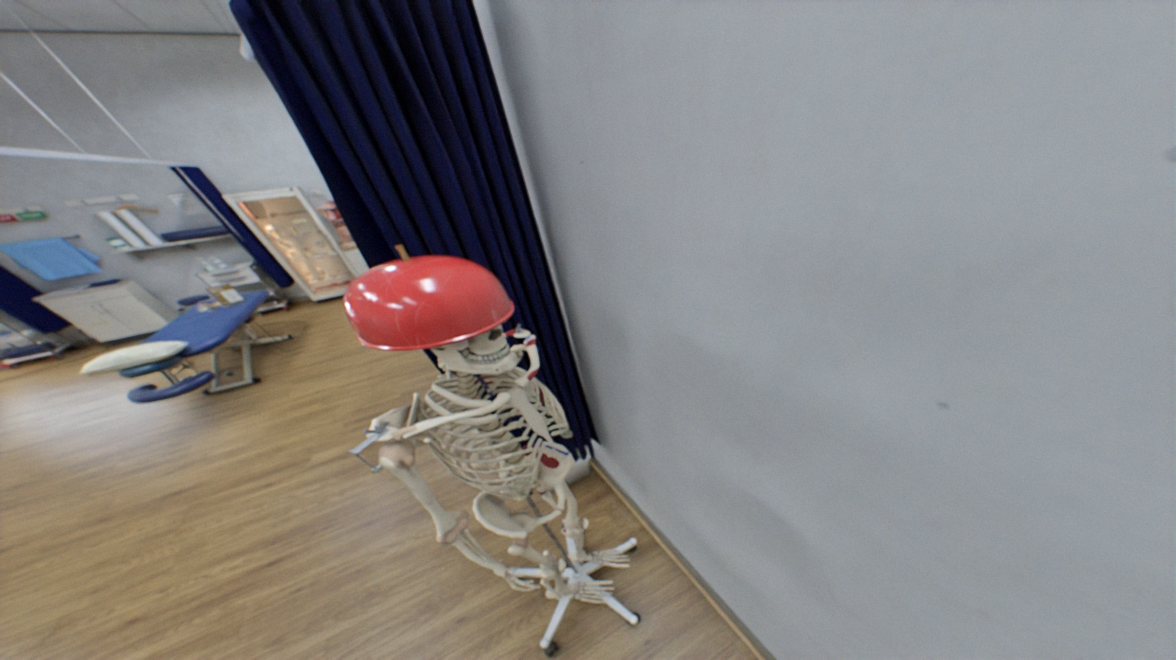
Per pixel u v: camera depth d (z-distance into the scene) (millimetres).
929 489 417
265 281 5148
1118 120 204
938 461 391
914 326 344
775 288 454
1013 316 282
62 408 3269
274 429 2685
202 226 4505
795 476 611
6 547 1967
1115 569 309
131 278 4488
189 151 4087
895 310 351
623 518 1770
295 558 1747
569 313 1156
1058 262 249
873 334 380
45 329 4033
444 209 866
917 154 281
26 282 4049
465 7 587
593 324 1031
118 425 2933
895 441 422
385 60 664
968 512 392
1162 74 188
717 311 565
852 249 355
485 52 685
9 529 2077
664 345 756
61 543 1956
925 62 254
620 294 804
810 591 765
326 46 610
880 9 259
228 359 3871
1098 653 354
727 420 699
